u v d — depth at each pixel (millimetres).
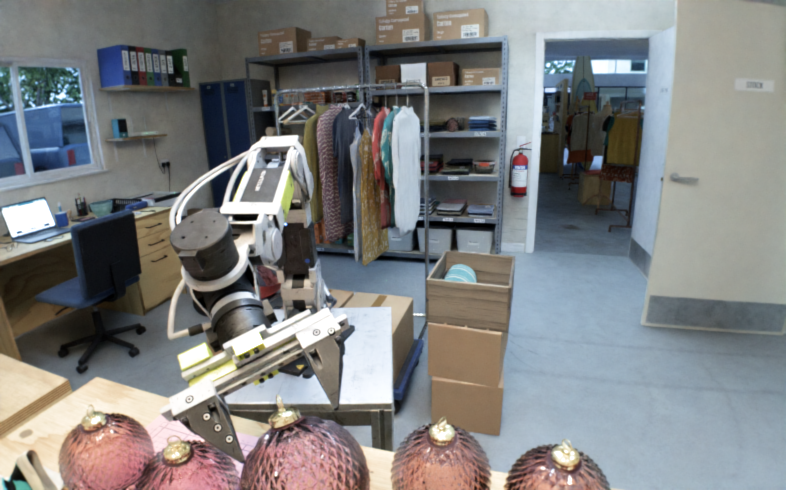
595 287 3282
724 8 2026
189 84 3841
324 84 4342
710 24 2075
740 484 1367
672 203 2393
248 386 780
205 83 4232
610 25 3421
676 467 1515
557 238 4606
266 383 788
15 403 669
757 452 1503
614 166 5320
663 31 3007
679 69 2194
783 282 2276
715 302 2446
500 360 1713
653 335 2519
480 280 2043
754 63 2048
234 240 483
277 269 813
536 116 3802
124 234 2360
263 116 4420
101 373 2282
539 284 3387
